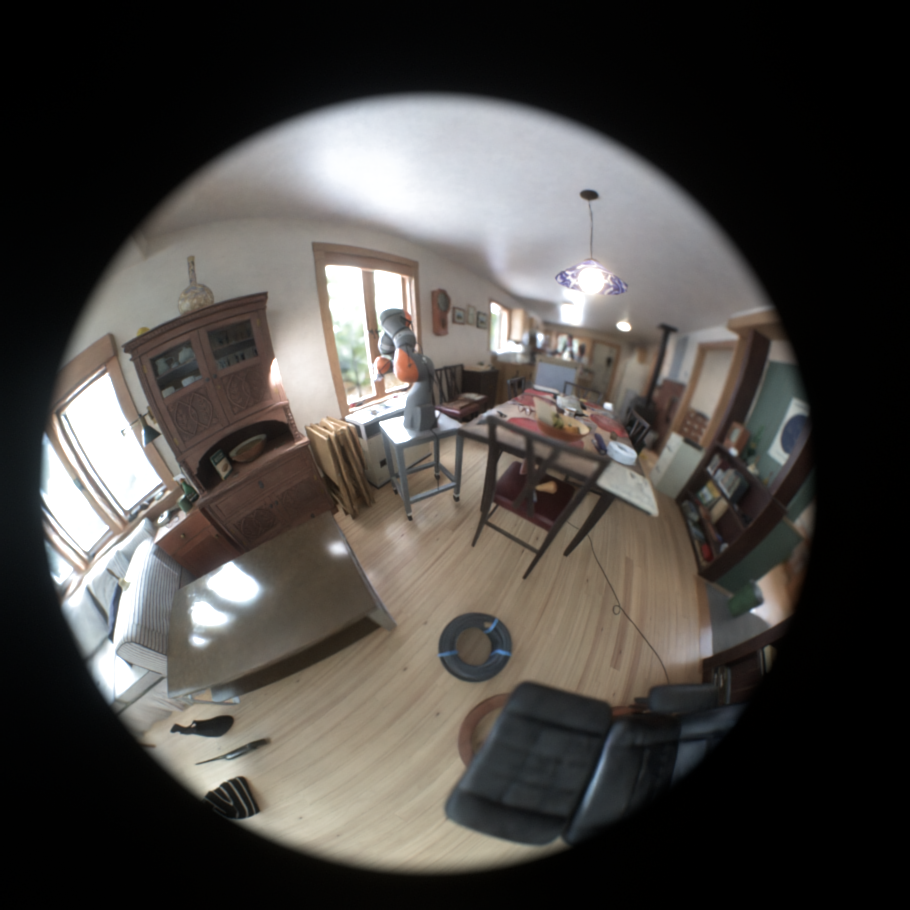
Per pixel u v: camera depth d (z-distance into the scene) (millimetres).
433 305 1702
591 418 1178
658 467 1537
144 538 431
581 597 880
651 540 1040
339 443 1153
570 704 272
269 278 639
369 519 1492
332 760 285
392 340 995
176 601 407
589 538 1192
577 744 163
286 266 663
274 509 1099
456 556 1213
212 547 830
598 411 1351
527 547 966
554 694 317
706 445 950
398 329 927
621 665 487
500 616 885
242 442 1031
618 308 1721
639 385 3192
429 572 1133
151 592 307
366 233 842
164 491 637
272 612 525
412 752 368
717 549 512
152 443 476
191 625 361
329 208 460
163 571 465
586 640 671
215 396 604
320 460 1307
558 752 165
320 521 909
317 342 1174
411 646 791
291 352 1064
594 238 529
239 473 863
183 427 511
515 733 257
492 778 151
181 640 285
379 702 559
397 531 1394
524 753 197
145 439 368
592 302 1969
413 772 286
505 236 925
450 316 2061
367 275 1188
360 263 1008
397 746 390
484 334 2784
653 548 978
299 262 704
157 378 312
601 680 473
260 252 471
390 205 564
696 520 946
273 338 911
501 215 635
